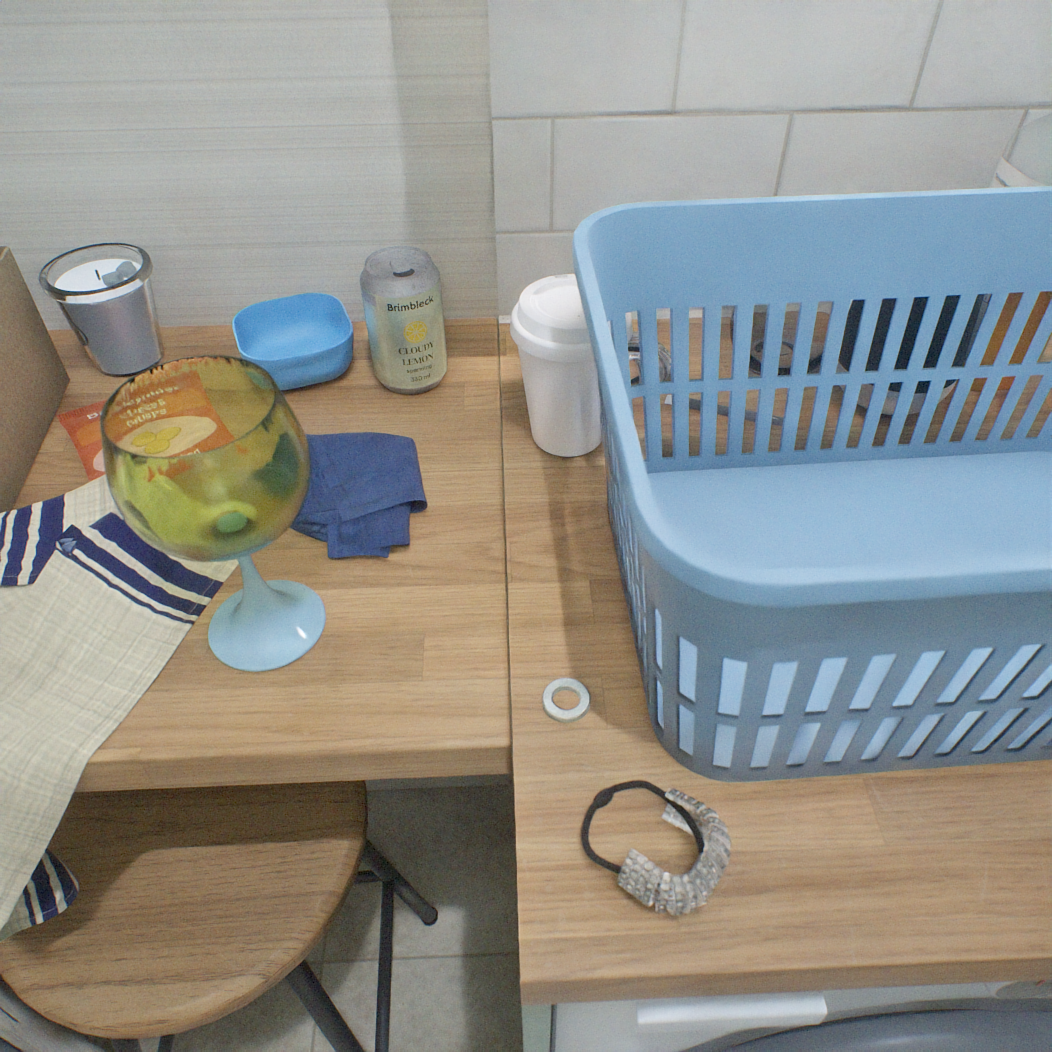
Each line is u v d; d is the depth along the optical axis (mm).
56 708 535
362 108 715
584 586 606
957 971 442
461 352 811
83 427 715
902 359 678
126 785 533
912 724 453
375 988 1262
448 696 542
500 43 677
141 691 544
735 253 578
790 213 564
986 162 761
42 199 757
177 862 725
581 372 630
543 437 693
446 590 604
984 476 679
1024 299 616
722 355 805
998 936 439
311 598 594
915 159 756
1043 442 695
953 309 647
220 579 610
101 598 576
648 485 368
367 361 801
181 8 658
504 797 1473
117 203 762
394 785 1475
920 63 701
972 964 435
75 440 709
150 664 559
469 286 834
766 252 579
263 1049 1207
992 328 628
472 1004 1247
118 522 581
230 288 824
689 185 764
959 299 614
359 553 618
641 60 690
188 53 680
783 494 666
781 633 367
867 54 694
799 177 763
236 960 668
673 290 591
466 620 585
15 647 554
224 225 780
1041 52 699
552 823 483
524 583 608
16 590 602
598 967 429
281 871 718
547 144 733
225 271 812
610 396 413
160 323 848
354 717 532
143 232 782
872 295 605
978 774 503
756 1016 545
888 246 583
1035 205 574
